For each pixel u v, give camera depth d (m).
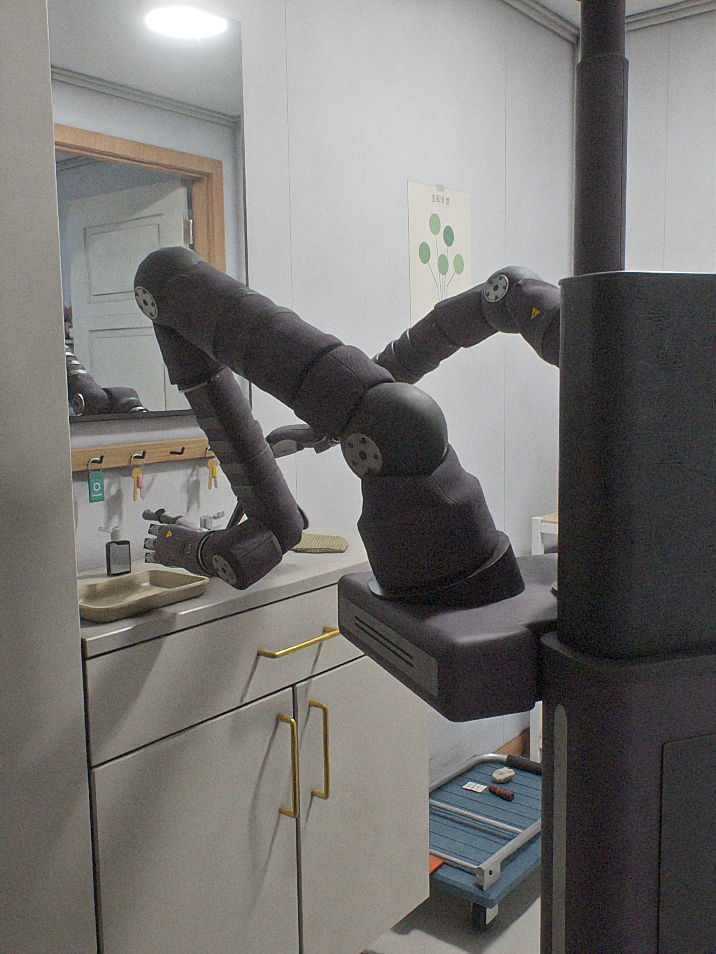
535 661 0.852
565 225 2.986
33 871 1.155
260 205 1.894
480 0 2.504
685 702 0.802
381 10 2.168
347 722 1.646
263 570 1.216
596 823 0.798
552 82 2.856
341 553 1.722
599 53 0.906
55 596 1.156
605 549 0.786
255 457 1.201
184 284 1.067
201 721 1.378
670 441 0.786
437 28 2.352
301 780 1.555
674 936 0.823
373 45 2.153
